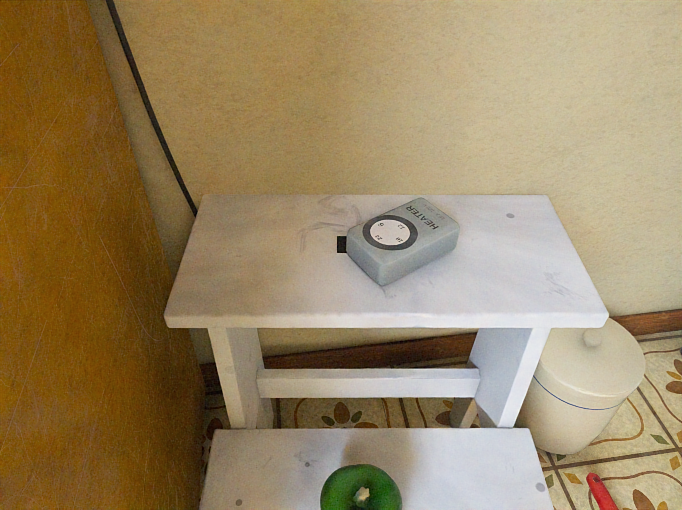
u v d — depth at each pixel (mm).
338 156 682
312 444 623
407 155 697
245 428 643
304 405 942
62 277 376
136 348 537
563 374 753
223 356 554
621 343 789
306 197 579
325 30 569
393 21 574
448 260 503
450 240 491
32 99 355
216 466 602
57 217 377
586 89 668
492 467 603
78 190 422
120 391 476
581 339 793
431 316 452
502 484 588
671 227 874
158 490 568
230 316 450
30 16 364
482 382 713
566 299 465
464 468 602
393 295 467
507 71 635
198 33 552
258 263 498
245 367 638
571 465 861
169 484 616
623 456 873
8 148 317
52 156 378
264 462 606
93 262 440
